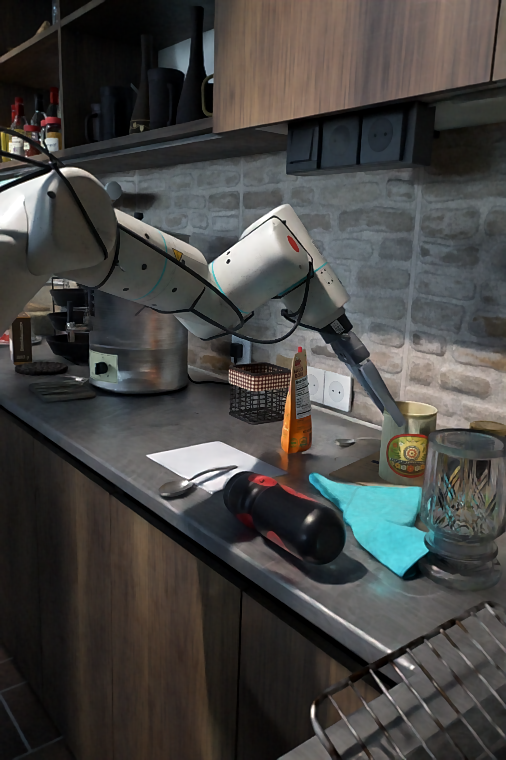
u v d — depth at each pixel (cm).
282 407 158.0
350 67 94.9
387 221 134.8
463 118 110.0
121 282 80.0
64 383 170.2
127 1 155.5
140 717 119.0
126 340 160.1
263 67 110.0
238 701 92.2
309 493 104.6
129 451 121.9
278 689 83.7
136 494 106.1
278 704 84.0
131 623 117.8
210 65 175.9
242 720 91.4
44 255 59.9
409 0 85.8
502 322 116.8
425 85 85.2
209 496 101.9
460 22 80.3
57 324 202.0
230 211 178.4
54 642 154.0
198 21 140.0
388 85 89.9
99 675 133.2
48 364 192.4
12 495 168.6
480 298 120.3
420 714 56.4
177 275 85.8
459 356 124.6
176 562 101.8
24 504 161.3
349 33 94.4
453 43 81.3
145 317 159.3
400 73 88.1
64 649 148.8
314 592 75.2
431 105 97.6
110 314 159.6
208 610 95.5
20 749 165.0
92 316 164.2
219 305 97.3
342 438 134.6
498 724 55.3
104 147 164.1
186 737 105.4
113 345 161.0
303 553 76.3
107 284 79.5
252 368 152.3
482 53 78.4
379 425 143.3
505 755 54.1
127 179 223.3
